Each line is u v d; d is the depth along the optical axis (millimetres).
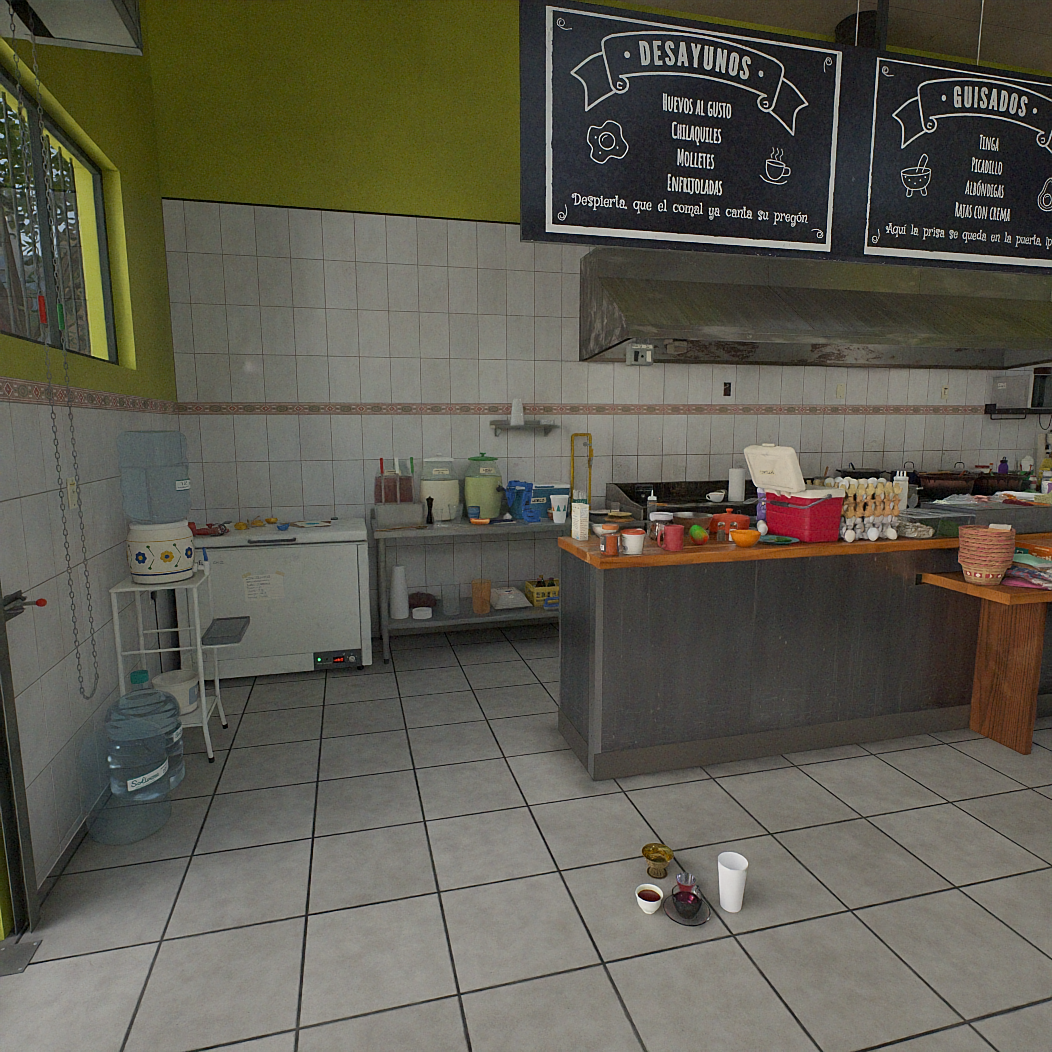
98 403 2853
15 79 2400
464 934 1950
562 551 3082
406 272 4427
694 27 3022
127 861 2286
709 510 4489
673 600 2757
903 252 3453
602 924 1987
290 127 4147
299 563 3857
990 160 3506
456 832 2441
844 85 3243
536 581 4737
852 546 2905
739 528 3146
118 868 2250
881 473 5585
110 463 2967
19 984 1782
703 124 3095
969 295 5139
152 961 1857
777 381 5224
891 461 5594
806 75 3187
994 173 3523
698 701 2854
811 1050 1584
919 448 5646
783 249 3283
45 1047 1600
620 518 4327
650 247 3110
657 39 2988
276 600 3853
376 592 4672
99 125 3017
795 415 5306
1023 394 5432
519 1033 1631
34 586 2213
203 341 4184
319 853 2324
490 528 4183
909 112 3350
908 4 4582
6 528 2046
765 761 2947
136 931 1968
